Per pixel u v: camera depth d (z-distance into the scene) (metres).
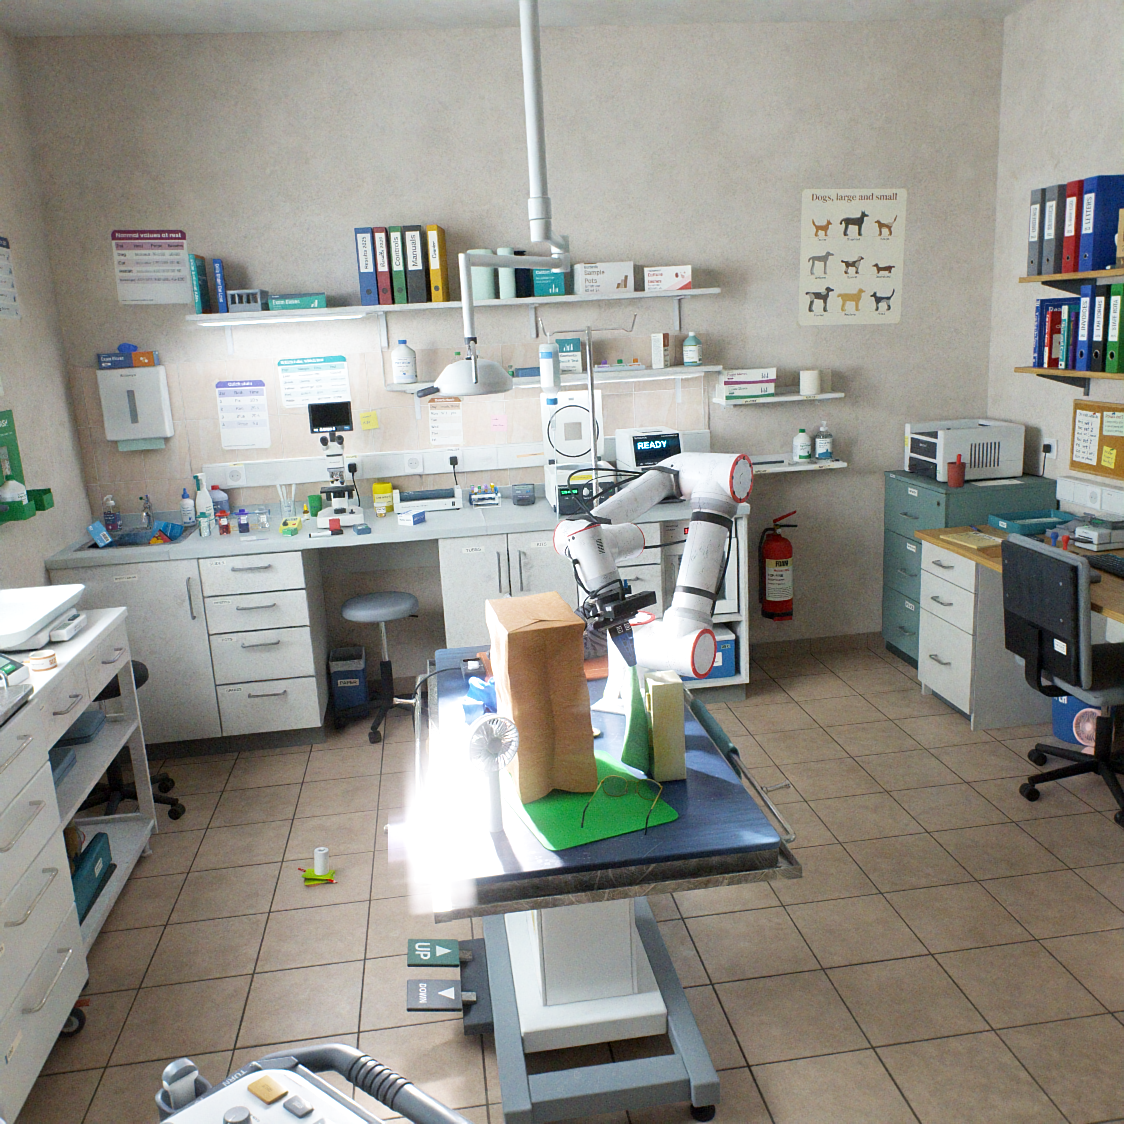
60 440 4.143
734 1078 2.279
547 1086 2.139
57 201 4.158
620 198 4.459
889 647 5.018
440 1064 2.372
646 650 2.354
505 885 1.750
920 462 4.621
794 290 4.654
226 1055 2.441
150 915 3.058
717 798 1.973
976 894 2.933
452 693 2.618
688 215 4.514
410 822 3.547
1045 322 4.061
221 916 3.031
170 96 4.129
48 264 4.173
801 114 4.484
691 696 2.623
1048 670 3.298
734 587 4.371
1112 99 3.870
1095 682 3.246
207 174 4.212
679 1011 2.344
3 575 3.494
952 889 2.964
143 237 4.231
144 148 4.158
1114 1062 2.265
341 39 4.168
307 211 4.296
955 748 3.896
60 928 2.408
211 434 4.437
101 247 4.218
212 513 4.320
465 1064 2.368
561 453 4.478
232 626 4.041
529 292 4.375
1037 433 4.523
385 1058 2.402
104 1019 2.596
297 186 4.269
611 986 2.374
